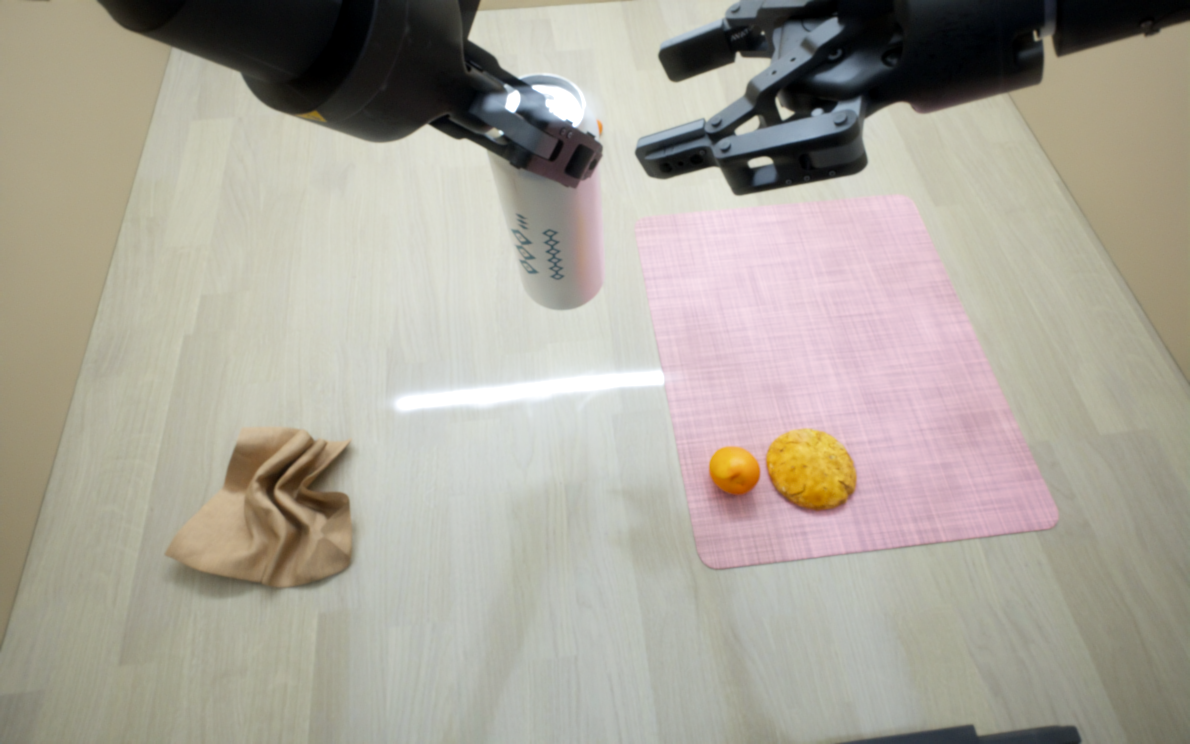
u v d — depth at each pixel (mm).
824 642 564
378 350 700
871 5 260
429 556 597
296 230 777
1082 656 560
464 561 595
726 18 326
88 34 756
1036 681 550
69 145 705
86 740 526
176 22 179
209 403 669
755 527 609
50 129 680
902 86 260
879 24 268
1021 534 609
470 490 627
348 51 213
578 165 302
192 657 556
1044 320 722
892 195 806
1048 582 589
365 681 548
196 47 192
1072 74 789
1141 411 670
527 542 603
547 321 718
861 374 687
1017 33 234
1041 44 239
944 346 704
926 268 753
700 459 641
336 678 549
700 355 697
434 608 576
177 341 704
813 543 603
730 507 618
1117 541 606
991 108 883
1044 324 719
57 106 693
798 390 677
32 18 671
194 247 764
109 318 717
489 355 697
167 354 696
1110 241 761
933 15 240
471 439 652
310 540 580
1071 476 636
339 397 673
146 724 532
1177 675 553
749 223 784
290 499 587
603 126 863
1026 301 734
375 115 237
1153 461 644
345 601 578
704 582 587
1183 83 658
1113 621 573
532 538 605
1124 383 685
